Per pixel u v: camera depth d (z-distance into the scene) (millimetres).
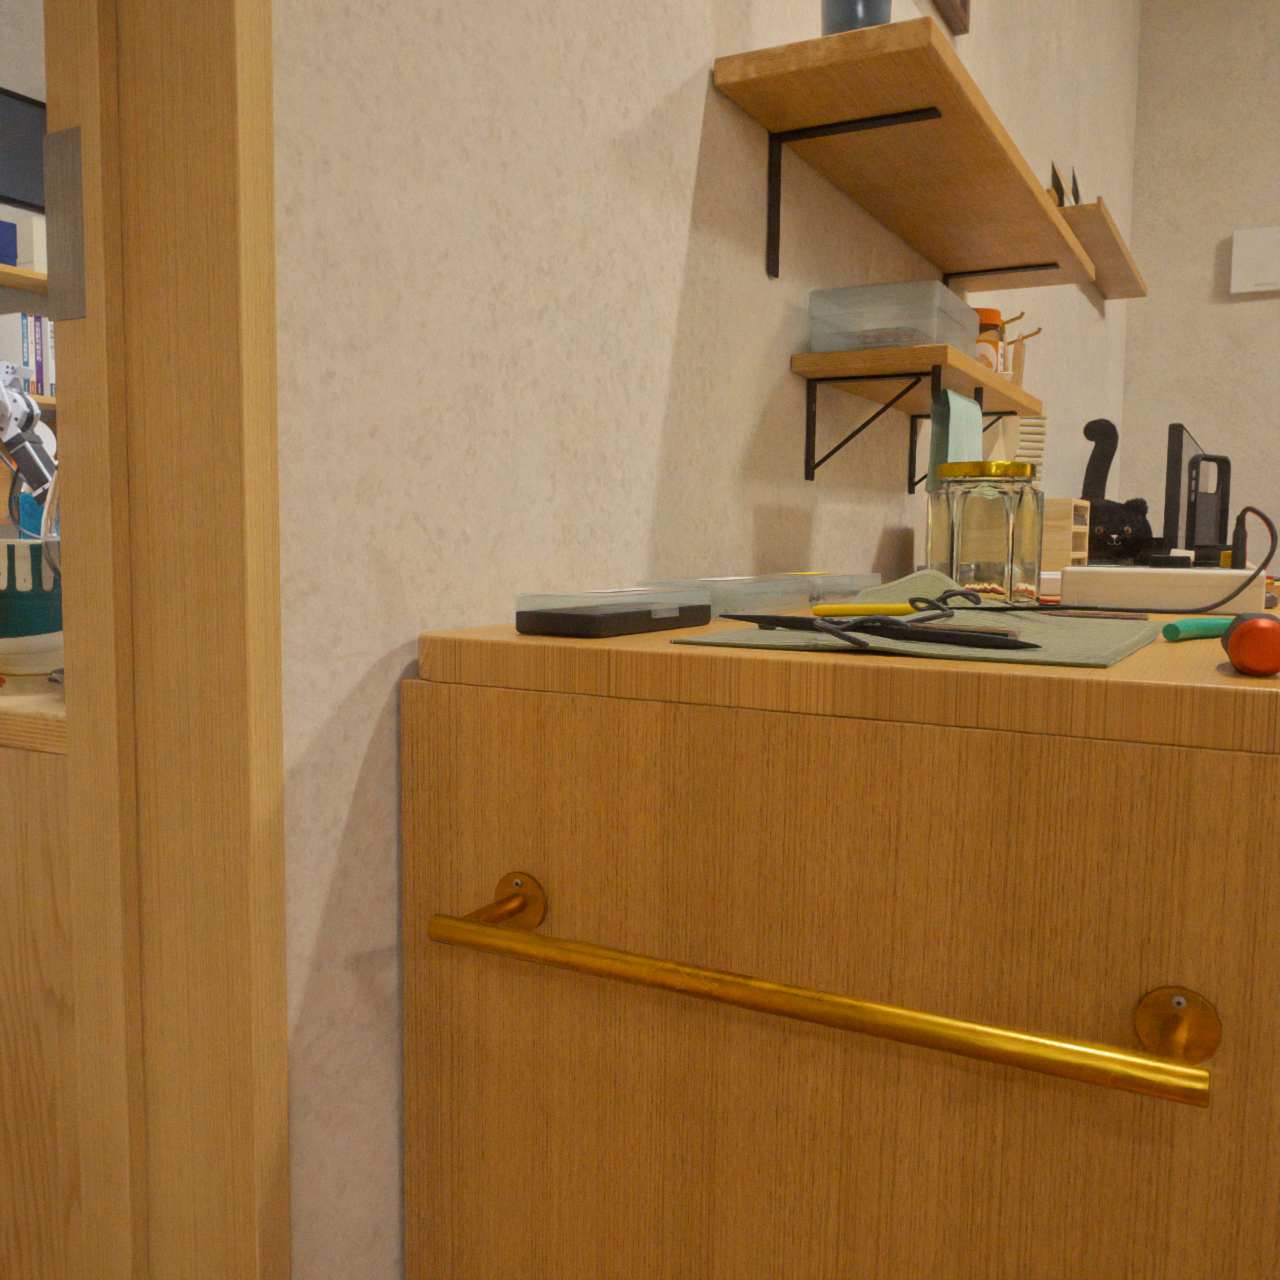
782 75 822
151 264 488
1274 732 392
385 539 561
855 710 461
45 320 3136
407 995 582
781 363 991
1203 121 2981
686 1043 508
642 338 775
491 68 616
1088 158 2394
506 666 539
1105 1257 431
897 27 778
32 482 2259
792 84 838
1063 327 2232
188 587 492
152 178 484
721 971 441
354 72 527
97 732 526
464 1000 565
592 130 707
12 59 3218
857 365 980
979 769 440
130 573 508
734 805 489
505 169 631
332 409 525
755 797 484
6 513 3216
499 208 628
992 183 1066
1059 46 2045
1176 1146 416
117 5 487
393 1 547
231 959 495
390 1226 591
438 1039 574
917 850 453
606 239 728
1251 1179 406
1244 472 2994
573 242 695
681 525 840
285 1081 510
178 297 482
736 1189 502
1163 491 3086
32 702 738
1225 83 2952
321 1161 544
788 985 428
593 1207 538
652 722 505
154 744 509
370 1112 573
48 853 712
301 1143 532
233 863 491
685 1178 513
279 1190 510
